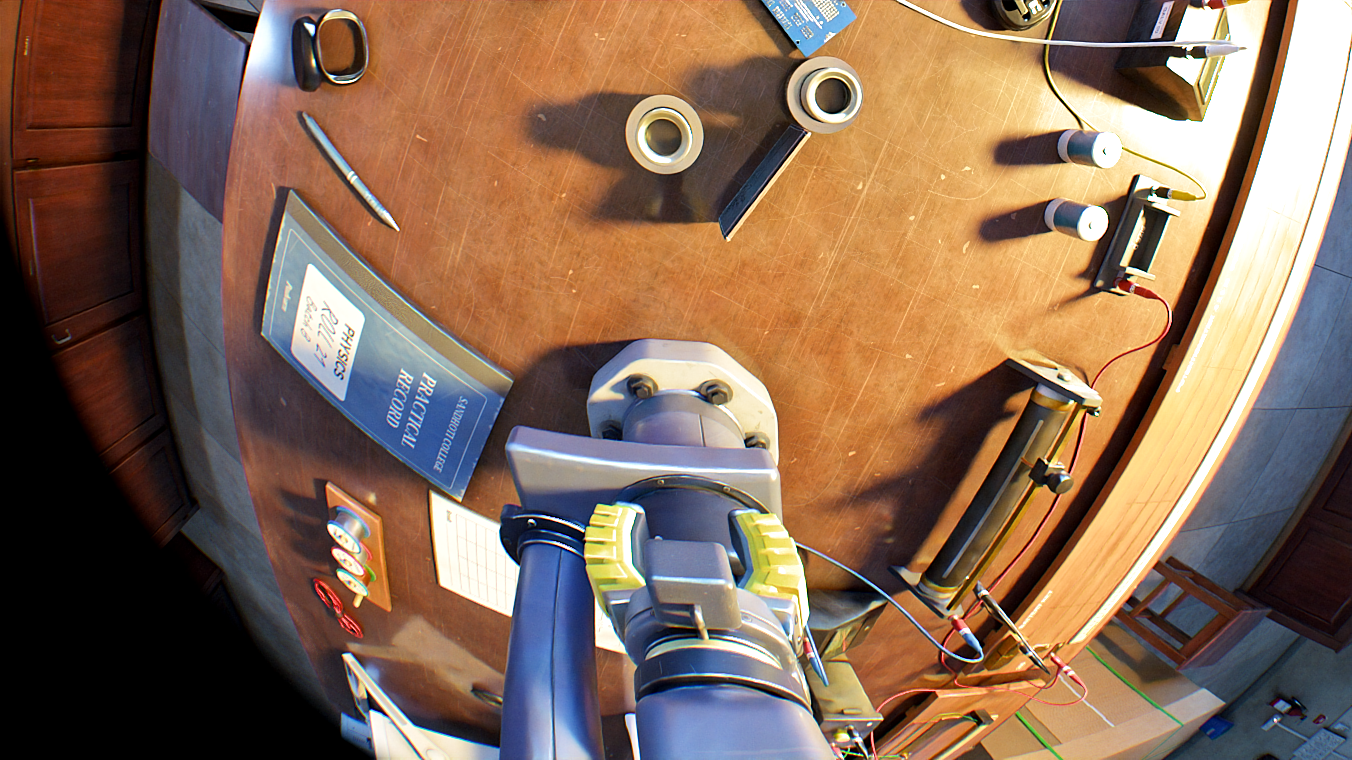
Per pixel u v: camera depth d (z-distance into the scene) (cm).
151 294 50.6
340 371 32.5
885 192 54.4
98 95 37.5
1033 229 58.5
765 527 17.8
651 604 10.0
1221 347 61.4
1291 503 186.9
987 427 54.6
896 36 56.3
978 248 56.5
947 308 54.9
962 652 49.0
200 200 42.7
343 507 26.0
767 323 49.6
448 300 40.2
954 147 56.8
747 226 50.3
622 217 47.0
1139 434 57.7
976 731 42.6
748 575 14.1
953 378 54.2
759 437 43.2
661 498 26.9
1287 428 185.1
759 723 5.5
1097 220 54.1
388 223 38.6
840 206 53.0
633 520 16.6
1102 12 63.5
